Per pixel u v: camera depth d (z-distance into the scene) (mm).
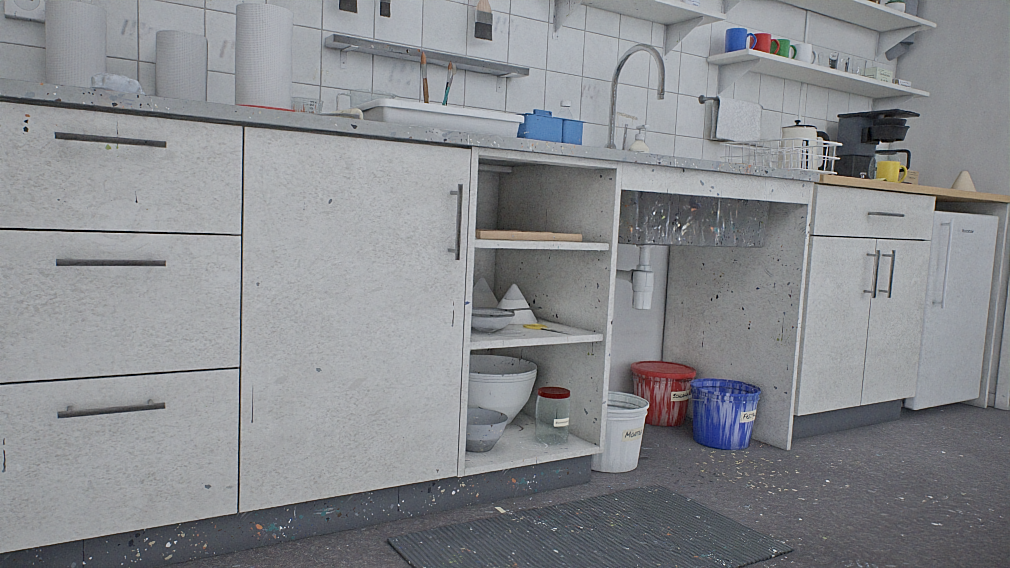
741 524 1797
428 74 2255
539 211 2215
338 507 1661
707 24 2857
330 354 1560
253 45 1565
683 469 2205
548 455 1904
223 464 1465
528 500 1907
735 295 2609
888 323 2718
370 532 1673
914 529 1842
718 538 1710
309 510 1625
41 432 1292
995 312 3148
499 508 1842
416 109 1656
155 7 1842
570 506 1857
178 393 1406
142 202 1338
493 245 1760
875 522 1874
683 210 2141
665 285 2894
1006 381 3163
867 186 2522
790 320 2422
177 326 1392
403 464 1681
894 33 3391
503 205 2382
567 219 2101
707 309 2717
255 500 1507
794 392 2428
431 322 1680
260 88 1575
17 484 1281
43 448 1296
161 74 1743
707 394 2412
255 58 1567
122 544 1428
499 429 1884
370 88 2162
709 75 2892
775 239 2467
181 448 1420
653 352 2898
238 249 1436
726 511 1898
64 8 1608
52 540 1319
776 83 3106
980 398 3200
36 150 1244
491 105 2384
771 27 3060
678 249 2834
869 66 3438
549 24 2470
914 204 2725
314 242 1515
